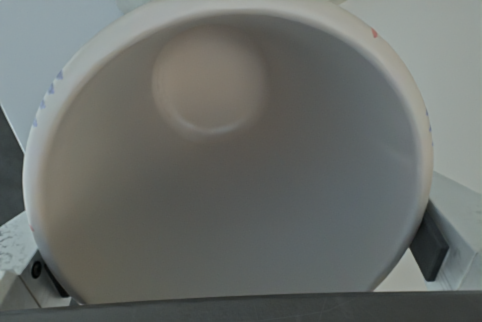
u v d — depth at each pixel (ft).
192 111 0.565
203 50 0.526
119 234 0.336
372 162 0.305
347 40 0.209
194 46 0.522
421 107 0.232
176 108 0.560
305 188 0.402
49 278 0.281
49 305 0.280
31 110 0.765
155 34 0.211
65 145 0.247
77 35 0.727
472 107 0.760
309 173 0.404
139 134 0.438
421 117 0.234
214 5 0.193
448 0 0.710
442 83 0.748
